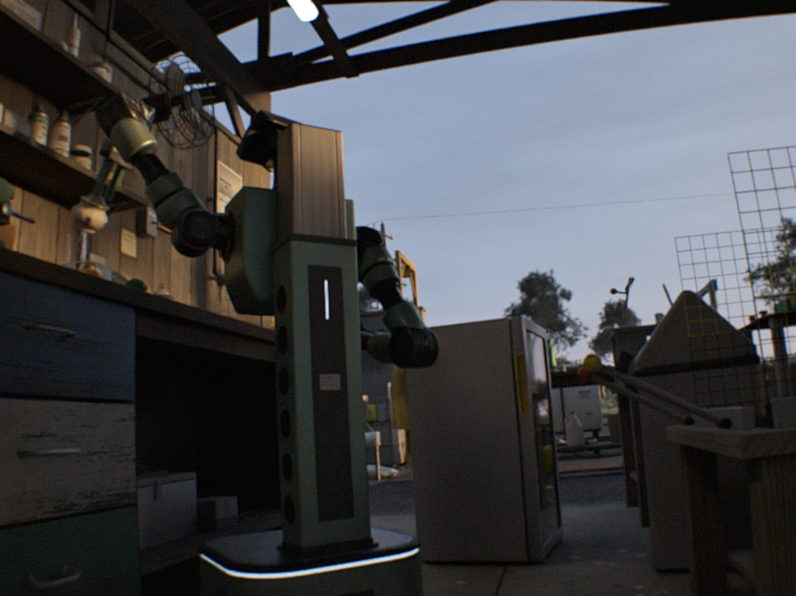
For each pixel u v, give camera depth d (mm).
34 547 1171
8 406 1162
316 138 1463
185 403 2815
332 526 1286
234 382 2854
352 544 1297
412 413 2369
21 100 2052
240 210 1463
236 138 3687
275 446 2757
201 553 1374
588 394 7020
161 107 2560
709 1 3683
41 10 2158
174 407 2726
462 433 2285
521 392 2236
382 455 7429
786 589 927
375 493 4820
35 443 1220
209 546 1389
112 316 1517
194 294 3106
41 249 2113
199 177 3259
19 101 2043
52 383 1291
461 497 2249
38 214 2110
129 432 1530
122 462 1487
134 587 1456
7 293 1192
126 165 1755
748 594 1502
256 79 4128
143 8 2942
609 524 2756
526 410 2223
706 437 1219
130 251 2624
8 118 1801
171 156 3009
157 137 2903
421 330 1546
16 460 1163
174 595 1934
